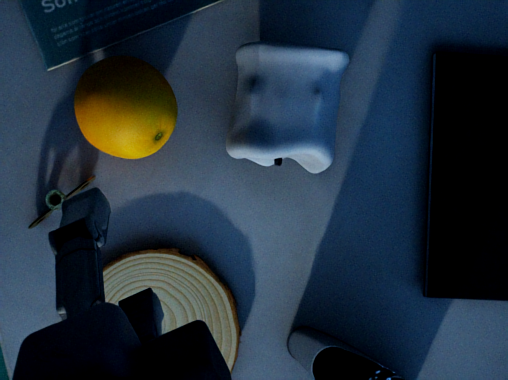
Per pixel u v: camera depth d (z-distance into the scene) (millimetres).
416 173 604
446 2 612
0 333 576
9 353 574
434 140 596
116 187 586
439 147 596
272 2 601
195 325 251
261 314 589
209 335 250
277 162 557
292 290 592
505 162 599
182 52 594
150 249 575
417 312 598
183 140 591
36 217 580
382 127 603
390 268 598
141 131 528
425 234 602
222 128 594
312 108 530
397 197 602
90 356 232
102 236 305
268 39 600
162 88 537
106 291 571
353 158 600
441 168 595
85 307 267
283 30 601
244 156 536
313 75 532
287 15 602
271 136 525
